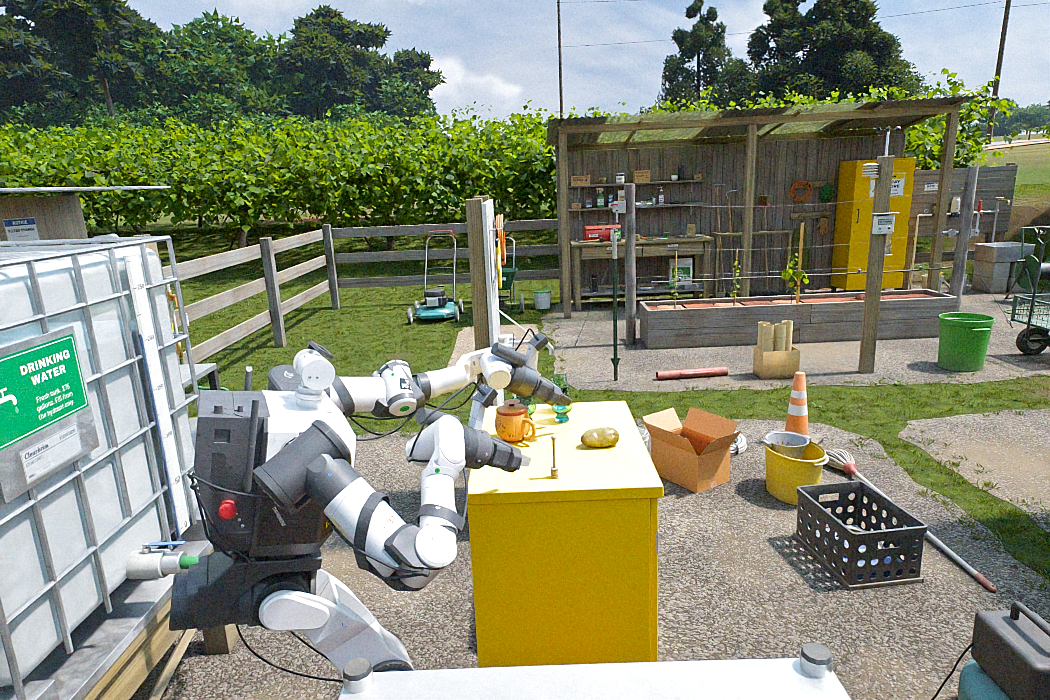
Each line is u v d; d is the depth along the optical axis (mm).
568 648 1721
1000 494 3596
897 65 38299
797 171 9042
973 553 3073
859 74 36840
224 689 2439
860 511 3250
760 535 3282
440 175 10475
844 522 3273
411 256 9750
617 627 1705
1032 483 3704
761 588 2871
